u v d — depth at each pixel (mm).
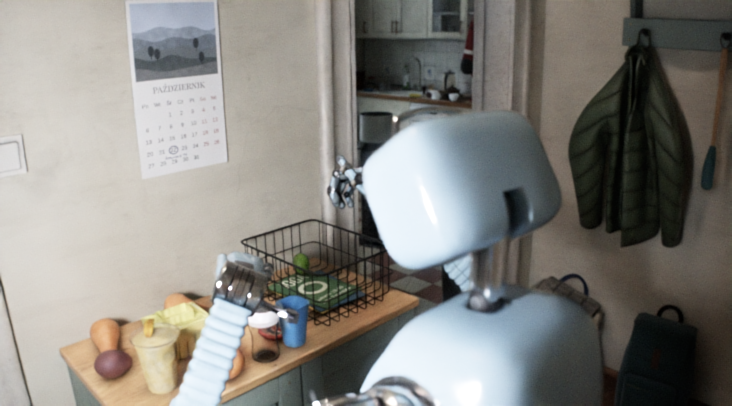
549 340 549
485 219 524
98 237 1316
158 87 1339
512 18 2316
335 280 1592
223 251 1577
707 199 2196
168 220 1440
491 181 541
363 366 1432
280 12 1545
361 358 1420
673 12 2126
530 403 510
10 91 1114
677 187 2075
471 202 521
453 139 537
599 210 2422
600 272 2609
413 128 538
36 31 1125
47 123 1182
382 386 554
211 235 1539
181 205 1457
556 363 542
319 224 1687
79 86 1214
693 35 2009
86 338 1340
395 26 5873
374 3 6010
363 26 6125
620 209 2335
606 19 2326
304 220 1686
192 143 1435
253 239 1641
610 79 2185
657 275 2413
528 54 2420
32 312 1235
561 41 2495
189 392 756
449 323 576
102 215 1313
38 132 1172
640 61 2051
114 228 1341
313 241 1717
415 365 553
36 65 1140
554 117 2607
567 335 566
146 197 1384
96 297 1340
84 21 1191
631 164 2207
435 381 534
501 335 541
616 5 2281
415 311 3366
